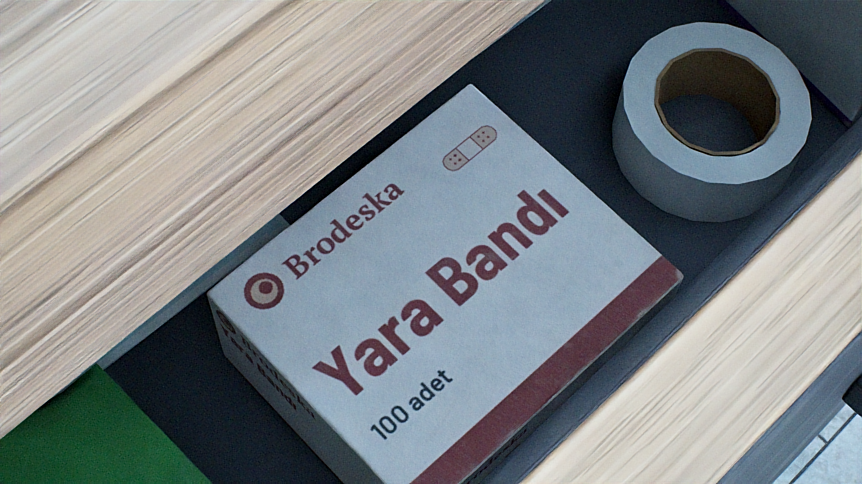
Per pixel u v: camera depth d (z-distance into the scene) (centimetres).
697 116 44.4
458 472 34.2
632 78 42.1
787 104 41.8
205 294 41.2
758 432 16.6
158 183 14.2
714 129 44.2
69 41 13.0
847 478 106.8
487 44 18.0
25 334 14.3
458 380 35.3
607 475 16.3
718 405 16.7
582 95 44.7
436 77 17.6
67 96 12.7
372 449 34.4
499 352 35.7
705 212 42.1
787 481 106.6
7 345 14.1
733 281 17.5
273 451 39.0
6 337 14.0
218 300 36.2
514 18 18.1
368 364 35.4
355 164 43.3
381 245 37.0
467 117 38.9
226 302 36.1
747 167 40.7
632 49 45.6
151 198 14.3
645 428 16.5
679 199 41.8
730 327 17.2
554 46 45.6
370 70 16.0
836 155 25.6
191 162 14.4
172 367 40.1
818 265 17.6
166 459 34.3
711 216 42.3
